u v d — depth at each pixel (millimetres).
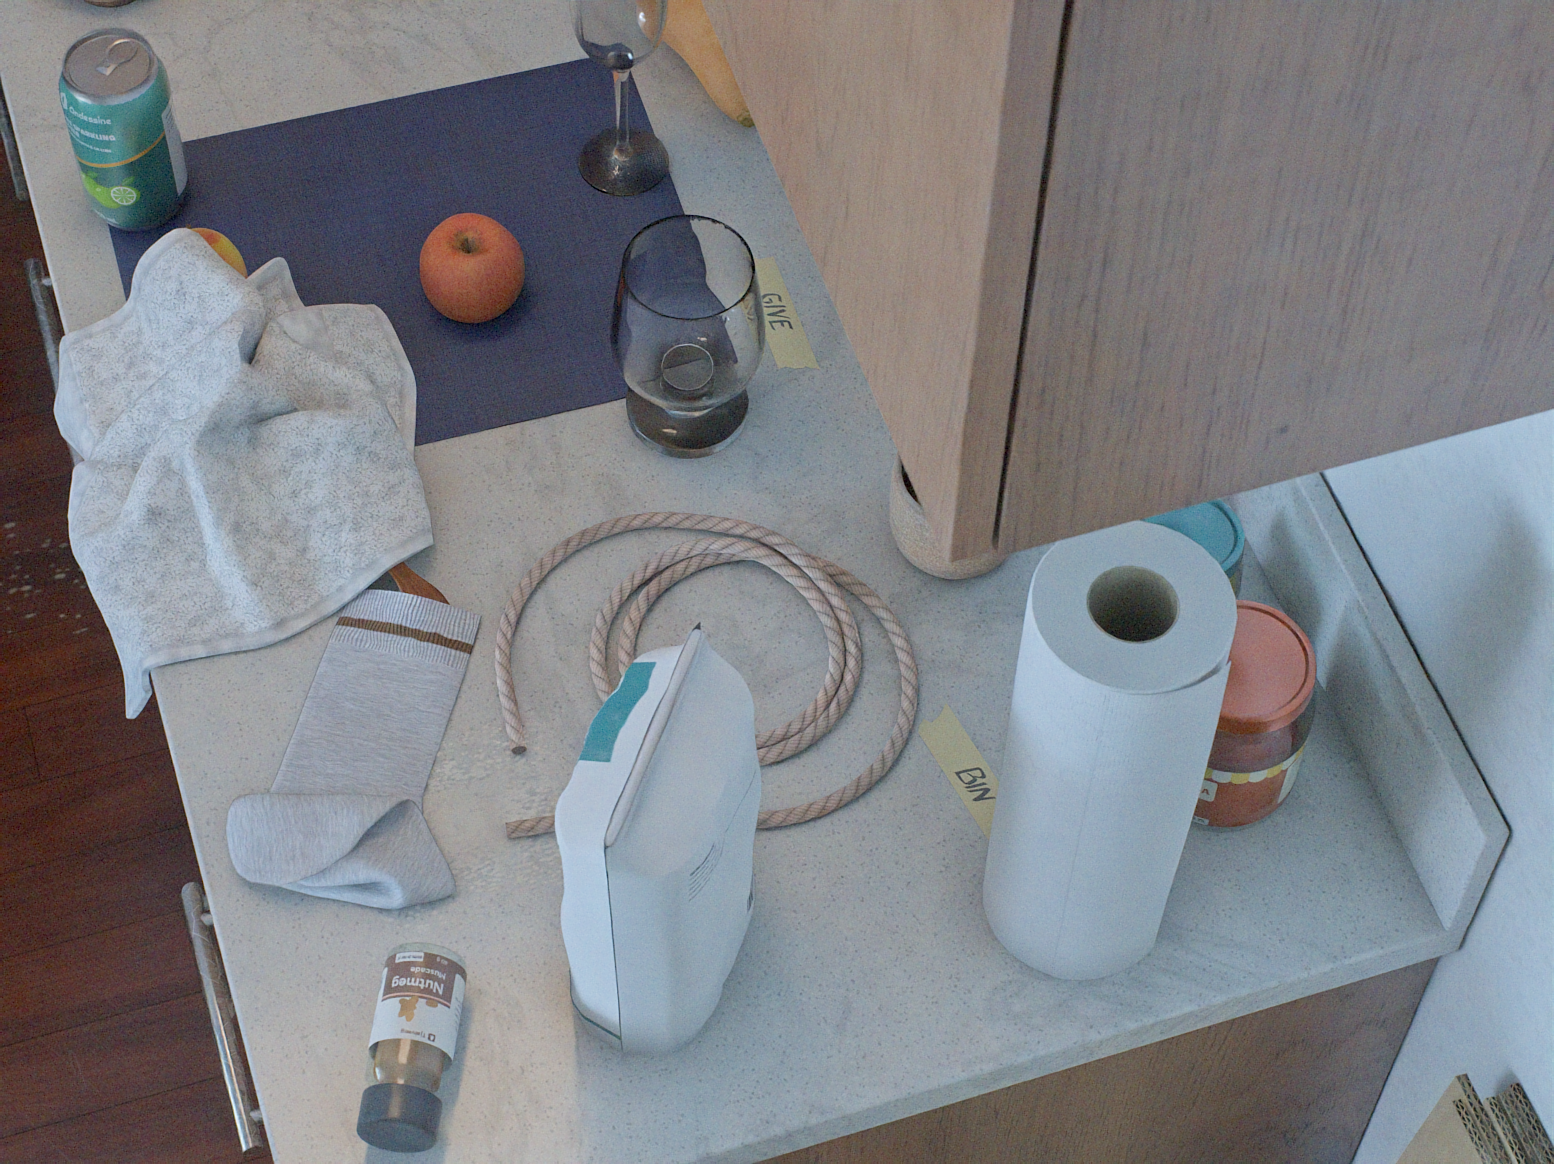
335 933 1608
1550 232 1135
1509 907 1573
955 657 1714
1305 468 1215
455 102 1945
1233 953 1612
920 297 1128
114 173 1824
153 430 1758
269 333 1757
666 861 1416
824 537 1760
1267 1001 1617
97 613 2819
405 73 1961
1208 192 1047
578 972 1528
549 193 1903
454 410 1804
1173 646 1384
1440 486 1524
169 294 1781
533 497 1772
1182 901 1629
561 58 1971
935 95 1044
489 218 1821
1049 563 1409
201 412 1705
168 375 1746
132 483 1757
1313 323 1133
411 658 1702
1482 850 1549
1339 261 1106
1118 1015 1590
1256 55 996
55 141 1922
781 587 1739
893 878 1633
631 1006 1525
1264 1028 1679
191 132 1928
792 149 1263
